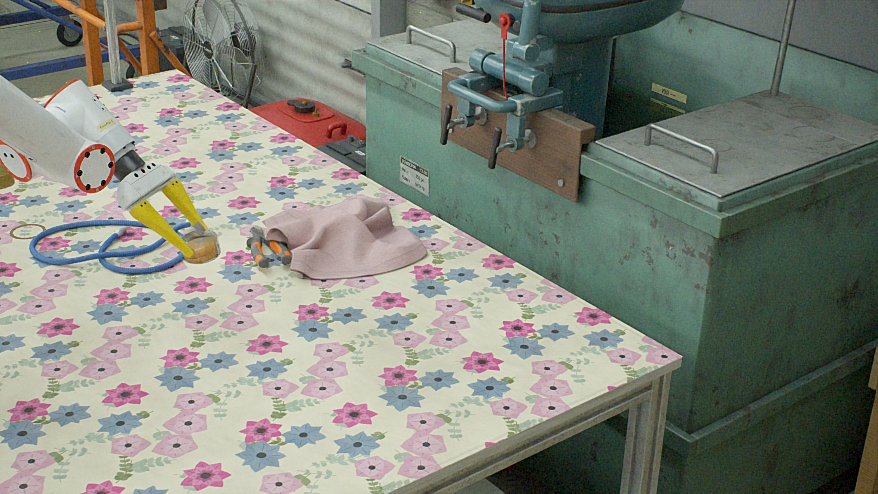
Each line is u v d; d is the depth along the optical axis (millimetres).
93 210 2515
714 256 2173
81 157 1909
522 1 2299
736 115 2469
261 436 1840
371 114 2908
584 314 2183
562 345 2089
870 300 2586
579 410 1939
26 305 2168
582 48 2462
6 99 1774
